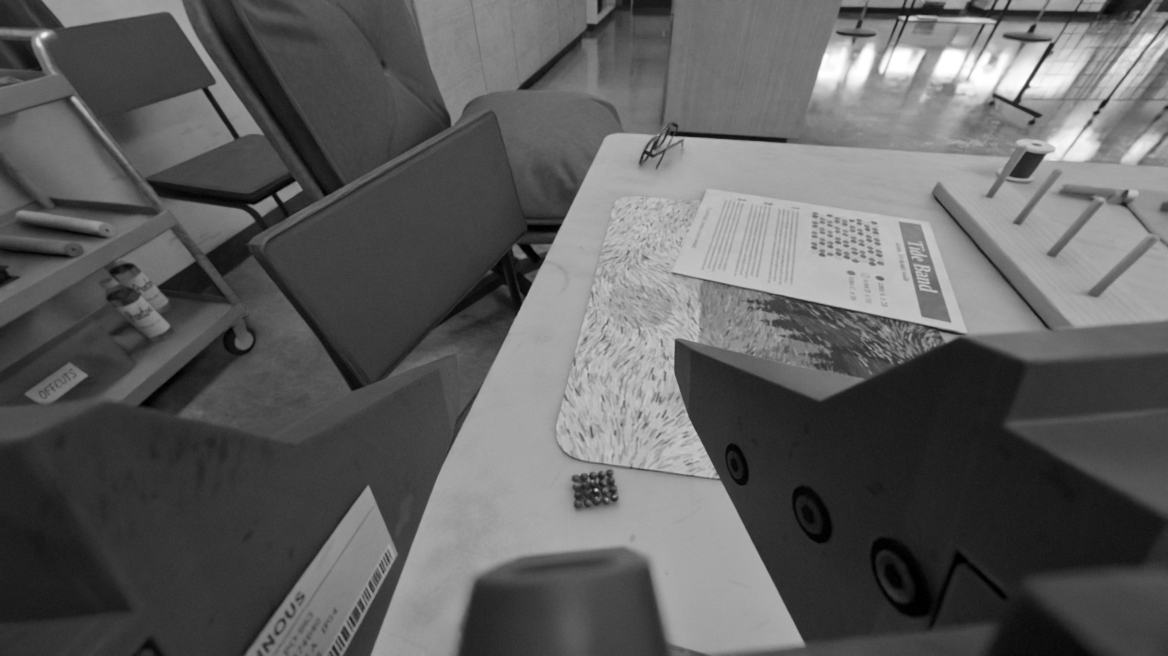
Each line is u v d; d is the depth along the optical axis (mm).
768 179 626
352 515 65
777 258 473
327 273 420
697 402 98
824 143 2685
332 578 60
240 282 1691
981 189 555
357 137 961
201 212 1617
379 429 72
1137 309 385
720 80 2347
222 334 1478
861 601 56
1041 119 2973
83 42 1142
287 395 1286
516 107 1182
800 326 398
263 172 1308
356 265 448
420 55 1259
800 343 382
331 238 419
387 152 1047
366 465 69
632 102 3309
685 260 471
